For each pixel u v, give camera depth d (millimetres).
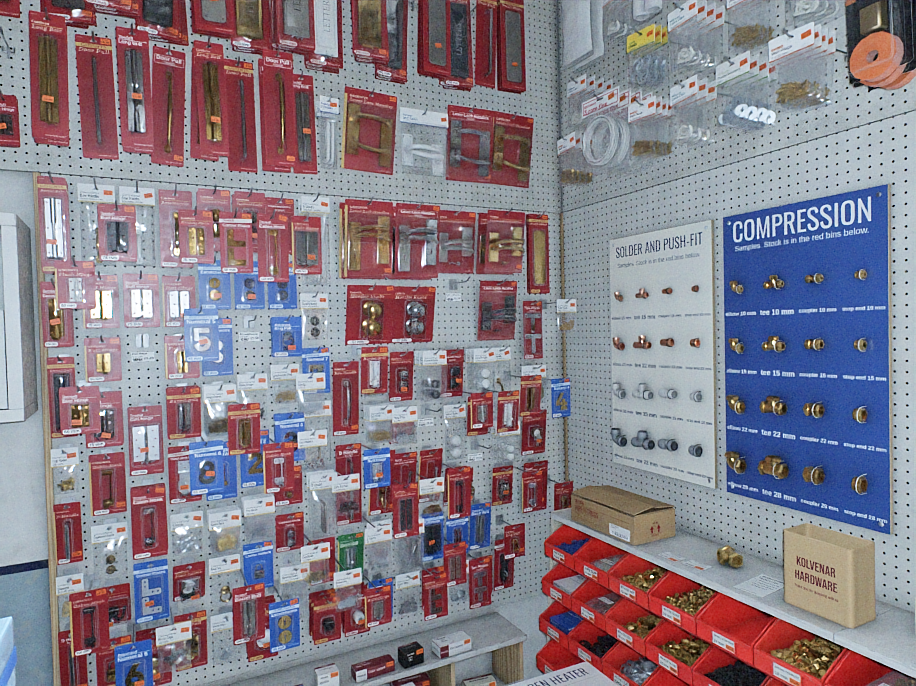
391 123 2011
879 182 1413
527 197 2401
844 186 1483
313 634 1988
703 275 1844
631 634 1762
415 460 2153
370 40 1894
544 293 2347
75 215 1712
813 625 1334
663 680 1745
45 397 1681
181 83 1744
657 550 1793
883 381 1408
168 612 1799
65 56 1520
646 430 2073
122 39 1574
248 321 1922
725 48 1765
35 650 1697
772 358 1653
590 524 2013
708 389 1842
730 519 1802
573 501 2088
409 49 2167
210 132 1682
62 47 1516
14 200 1665
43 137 1514
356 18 1878
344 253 2043
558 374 2478
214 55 1675
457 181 2259
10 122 1539
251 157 1844
